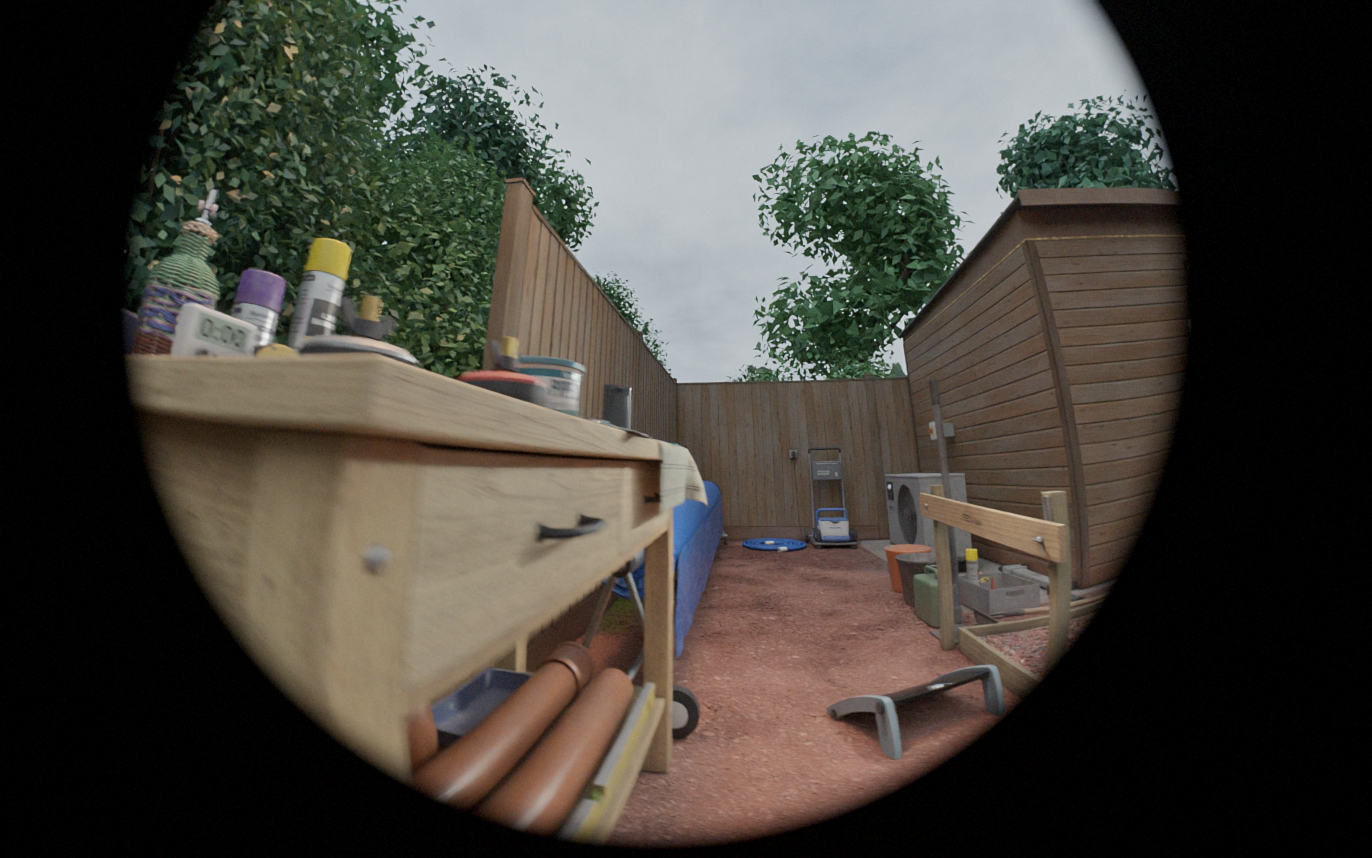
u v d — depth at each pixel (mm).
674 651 1961
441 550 313
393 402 223
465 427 284
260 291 607
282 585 217
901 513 3702
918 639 1943
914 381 5153
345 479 234
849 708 1258
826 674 1669
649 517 1023
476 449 461
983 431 3573
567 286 2218
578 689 1049
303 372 221
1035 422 2847
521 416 359
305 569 218
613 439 613
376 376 214
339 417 209
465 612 332
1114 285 2689
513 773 756
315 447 240
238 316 585
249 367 229
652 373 4304
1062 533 1052
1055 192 2791
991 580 2227
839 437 5312
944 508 1807
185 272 415
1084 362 2593
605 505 705
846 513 4695
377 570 244
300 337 676
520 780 605
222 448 269
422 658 278
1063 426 2540
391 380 223
